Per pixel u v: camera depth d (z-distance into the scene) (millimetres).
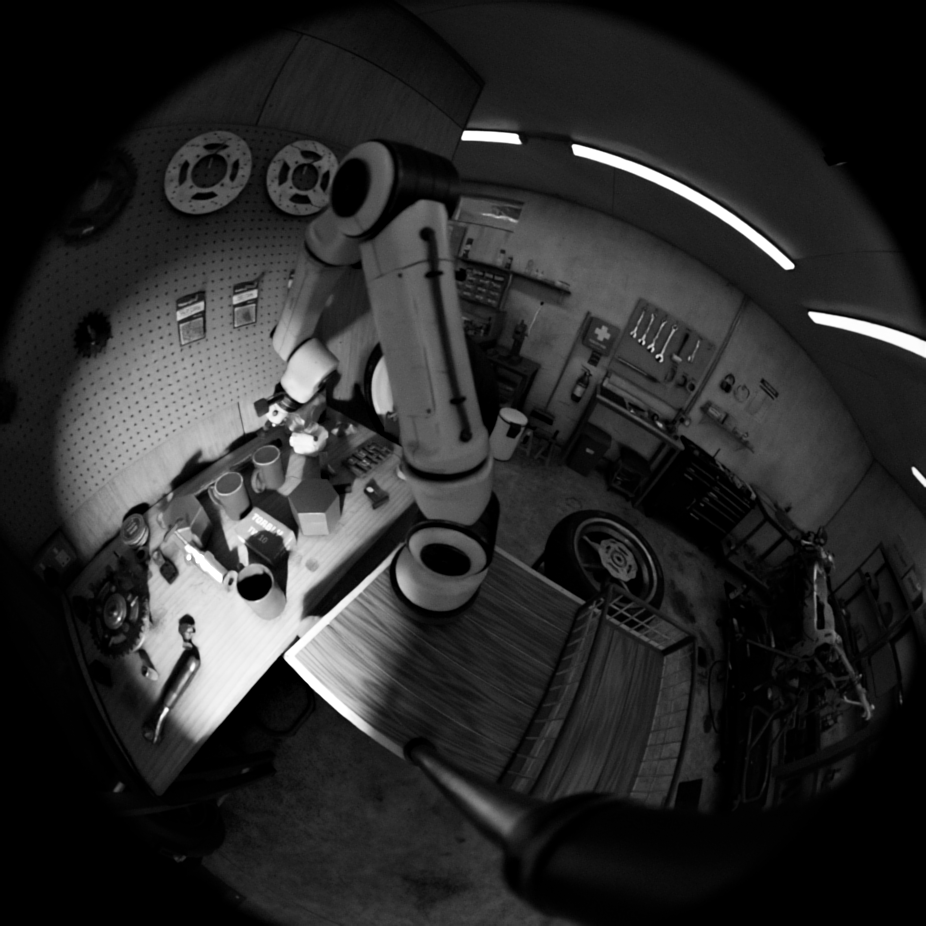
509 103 515
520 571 599
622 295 2058
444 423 260
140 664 210
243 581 410
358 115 298
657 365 2223
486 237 2248
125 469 353
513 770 281
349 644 391
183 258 267
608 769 281
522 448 2781
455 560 347
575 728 346
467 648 444
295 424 719
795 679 651
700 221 901
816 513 1749
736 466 2252
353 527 669
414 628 447
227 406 617
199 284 348
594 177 1088
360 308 933
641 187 929
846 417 1102
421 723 326
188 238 244
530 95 416
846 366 675
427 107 396
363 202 142
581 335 2454
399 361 241
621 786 249
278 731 694
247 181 259
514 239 2163
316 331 794
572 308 2345
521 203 1958
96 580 234
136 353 280
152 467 441
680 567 2188
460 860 420
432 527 336
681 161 469
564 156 947
